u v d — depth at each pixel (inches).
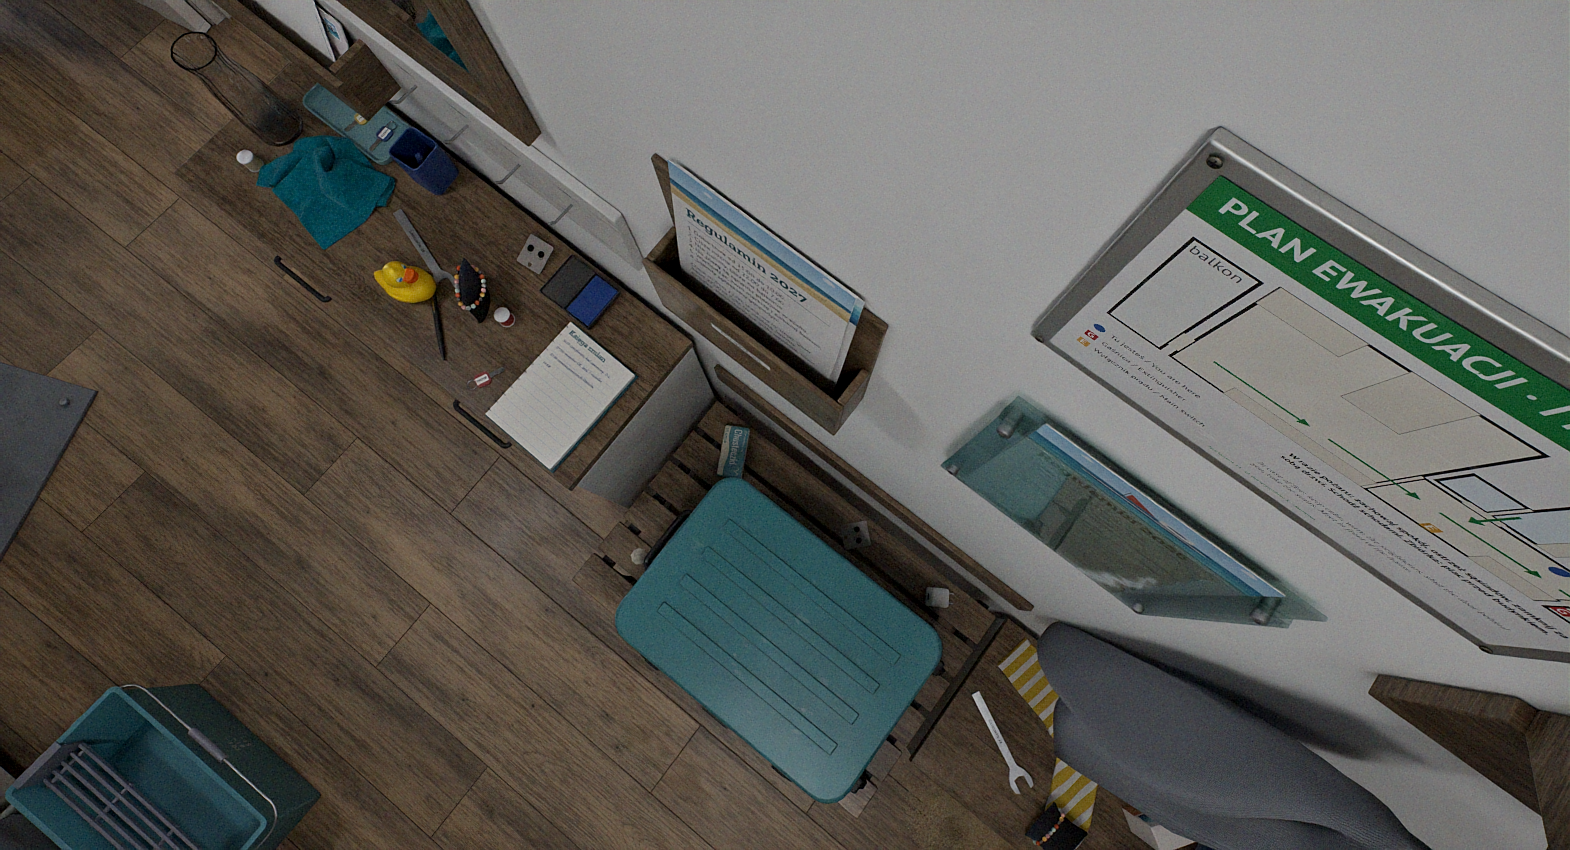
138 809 71.07
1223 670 36.76
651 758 79.35
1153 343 17.10
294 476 85.18
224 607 82.24
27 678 80.76
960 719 63.29
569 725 79.97
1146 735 36.53
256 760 76.07
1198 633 34.42
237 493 84.75
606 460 55.89
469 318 55.39
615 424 53.85
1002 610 67.64
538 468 85.57
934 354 27.40
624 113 28.09
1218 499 22.17
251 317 88.95
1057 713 51.16
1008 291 20.17
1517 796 24.07
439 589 82.75
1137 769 36.21
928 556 70.22
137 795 71.17
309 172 56.75
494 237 56.70
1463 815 31.53
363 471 85.35
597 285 55.52
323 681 80.74
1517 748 21.26
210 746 71.79
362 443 86.01
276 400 86.95
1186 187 12.77
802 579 55.15
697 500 64.55
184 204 91.74
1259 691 35.72
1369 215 11.44
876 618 54.76
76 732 71.35
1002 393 26.22
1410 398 13.45
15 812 77.64
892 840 77.91
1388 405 13.94
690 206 29.86
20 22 96.27
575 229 52.56
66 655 81.21
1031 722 63.29
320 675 80.86
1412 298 11.72
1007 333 22.22
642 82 24.73
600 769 79.10
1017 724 63.24
